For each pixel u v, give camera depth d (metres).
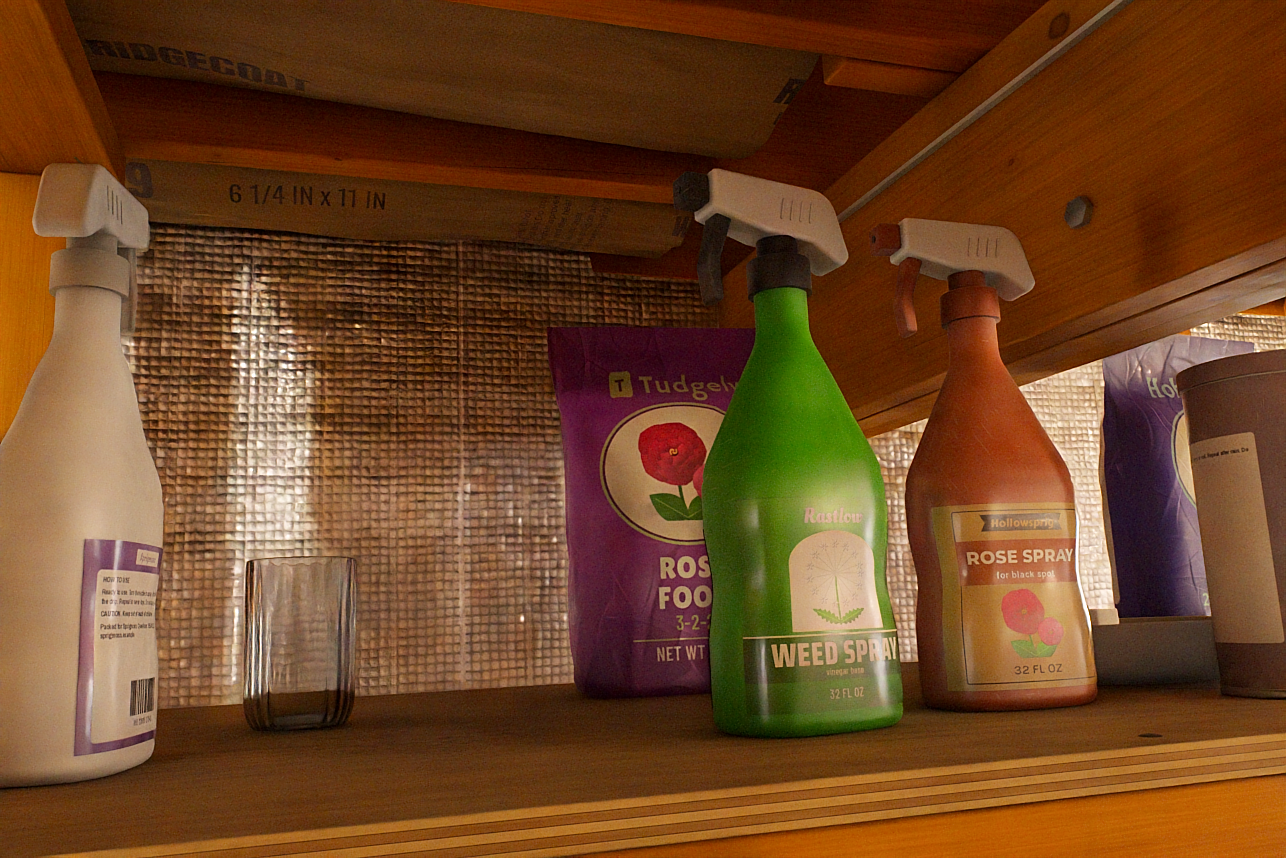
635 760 0.425
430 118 0.978
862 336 0.976
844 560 0.497
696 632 0.754
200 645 1.073
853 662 0.487
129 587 0.462
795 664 0.476
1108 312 0.691
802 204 0.549
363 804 0.348
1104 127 0.680
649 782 0.368
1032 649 0.552
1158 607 0.856
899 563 1.336
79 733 0.426
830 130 1.114
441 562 1.157
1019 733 0.458
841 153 1.113
